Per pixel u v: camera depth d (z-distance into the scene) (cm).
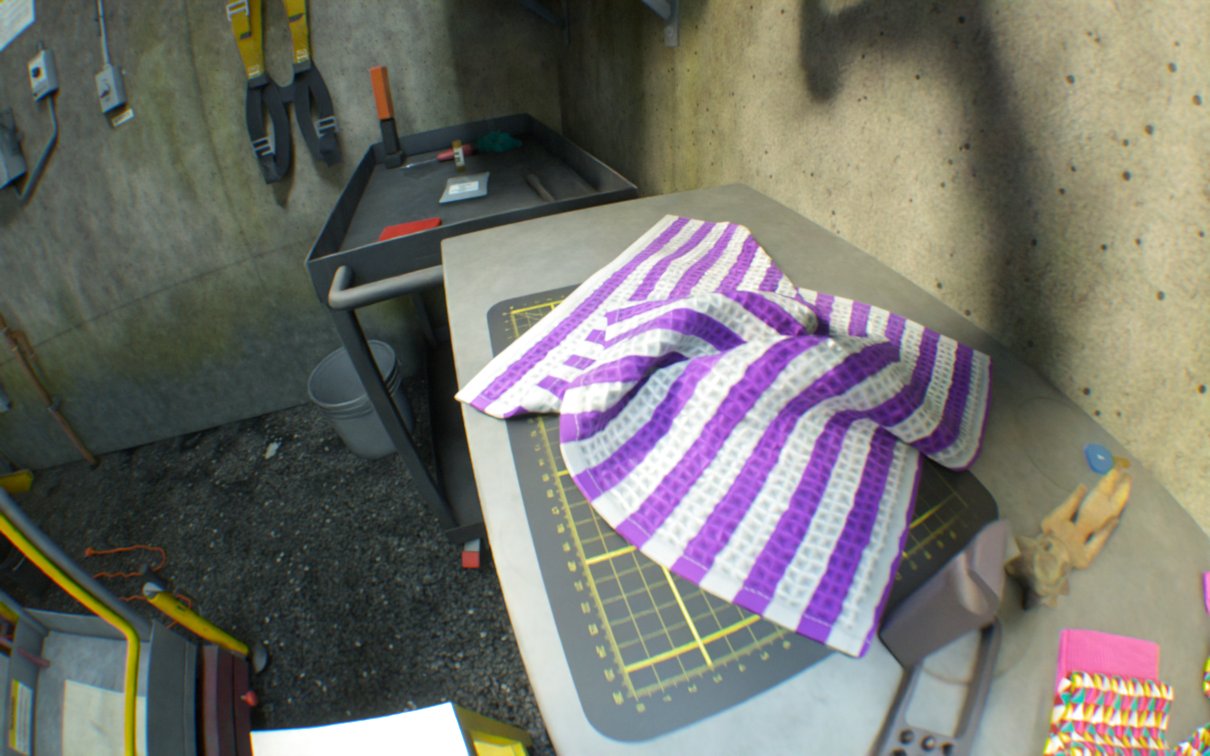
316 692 64.1
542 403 23.8
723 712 11.8
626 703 12.2
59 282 75.9
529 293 35.7
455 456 108.8
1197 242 10.7
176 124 82.1
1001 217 25.2
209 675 46.3
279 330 127.5
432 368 138.0
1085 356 20.1
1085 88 15.8
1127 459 15.6
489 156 105.0
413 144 113.8
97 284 86.0
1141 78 11.6
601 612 15.3
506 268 39.4
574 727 11.6
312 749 28.8
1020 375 24.0
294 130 101.2
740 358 22.4
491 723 47.0
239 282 113.7
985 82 23.0
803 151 44.4
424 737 33.9
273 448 126.2
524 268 39.2
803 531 17.4
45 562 21.1
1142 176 13.7
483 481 21.2
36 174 56.9
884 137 33.9
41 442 86.2
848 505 18.1
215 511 101.1
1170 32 8.3
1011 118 22.0
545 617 15.4
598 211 49.3
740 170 56.2
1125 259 16.2
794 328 25.5
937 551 15.4
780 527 17.7
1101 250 17.9
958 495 17.6
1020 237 24.0
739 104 52.1
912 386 22.7
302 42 85.0
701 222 45.1
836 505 18.2
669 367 24.3
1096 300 18.8
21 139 46.9
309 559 94.2
